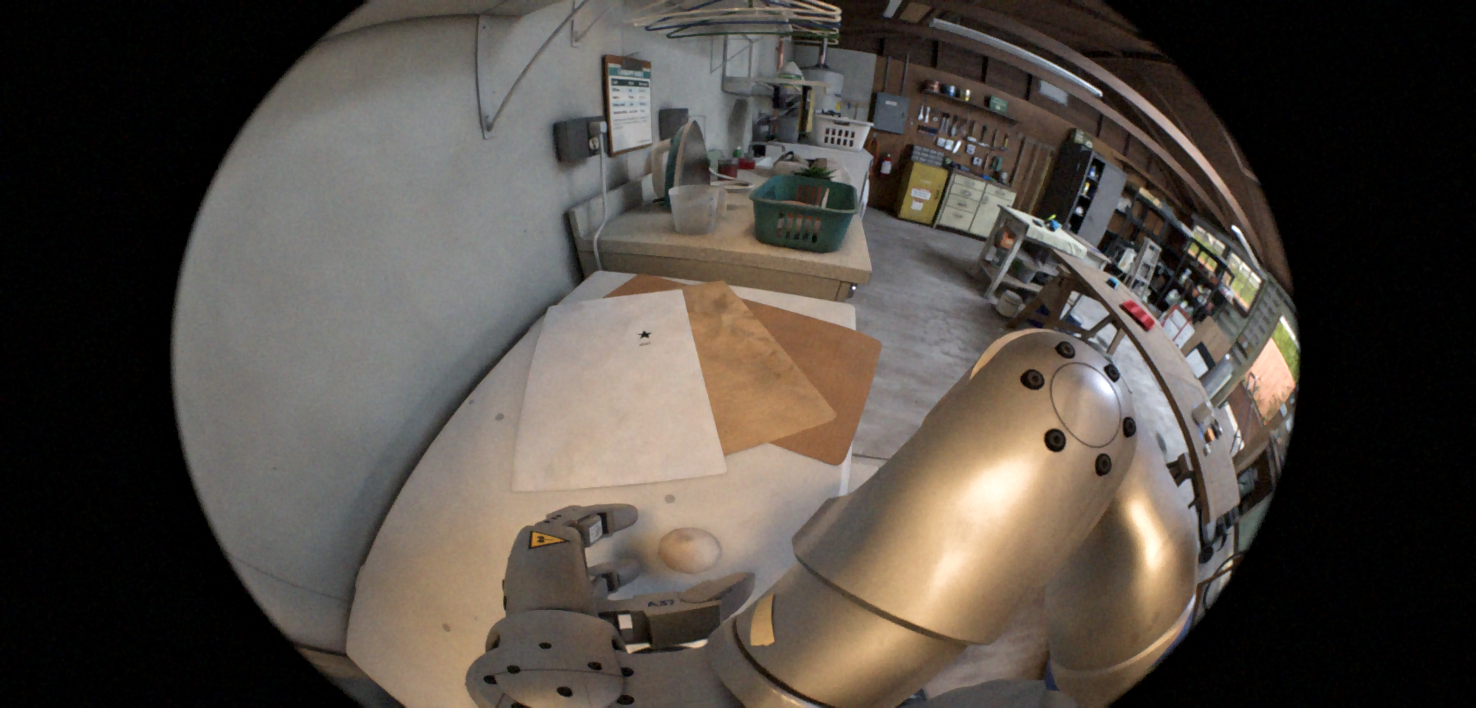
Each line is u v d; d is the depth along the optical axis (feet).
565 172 1.832
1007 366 0.229
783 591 0.210
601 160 1.811
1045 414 0.184
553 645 0.177
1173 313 6.413
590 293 1.875
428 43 0.369
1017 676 1.157
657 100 2.410
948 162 9.645
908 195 10.443
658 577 0.797
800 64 8.132
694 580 0.797
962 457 0.192
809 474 1.091
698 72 2.821
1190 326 5.312
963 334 6.053
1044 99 5.807
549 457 1.078
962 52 5.732
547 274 2.066
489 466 1.018
